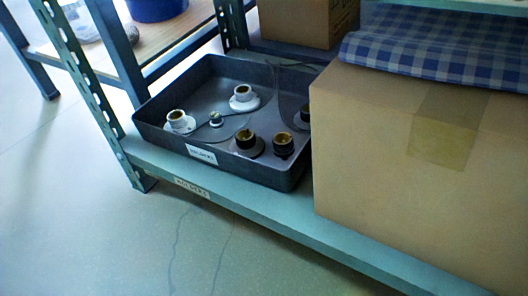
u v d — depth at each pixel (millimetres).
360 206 444
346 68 383
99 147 882
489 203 332
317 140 413
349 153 396
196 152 601
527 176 295
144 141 687
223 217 682
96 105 600
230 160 560
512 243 347
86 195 770
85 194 773
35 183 818
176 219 693
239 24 852
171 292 587
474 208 345
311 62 807
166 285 597
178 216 697
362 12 946
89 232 697
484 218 346
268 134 649
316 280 570
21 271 653
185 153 626
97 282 617
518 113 302
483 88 330
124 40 692
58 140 924
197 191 603
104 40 684
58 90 1076
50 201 771
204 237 655
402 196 390
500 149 294
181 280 600
